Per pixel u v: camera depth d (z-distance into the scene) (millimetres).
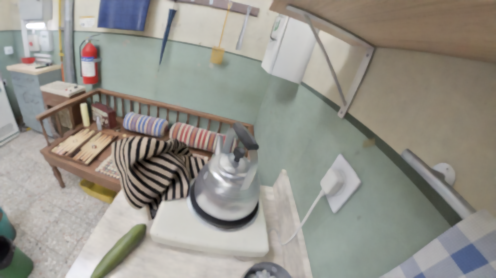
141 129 1287
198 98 1387
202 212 362
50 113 820
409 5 88
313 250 304
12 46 980
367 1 121
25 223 673
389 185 186
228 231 348
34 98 1070
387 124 211
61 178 1002
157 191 365
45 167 1096
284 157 621
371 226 194
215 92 1357
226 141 401
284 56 570
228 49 1179
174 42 1152
